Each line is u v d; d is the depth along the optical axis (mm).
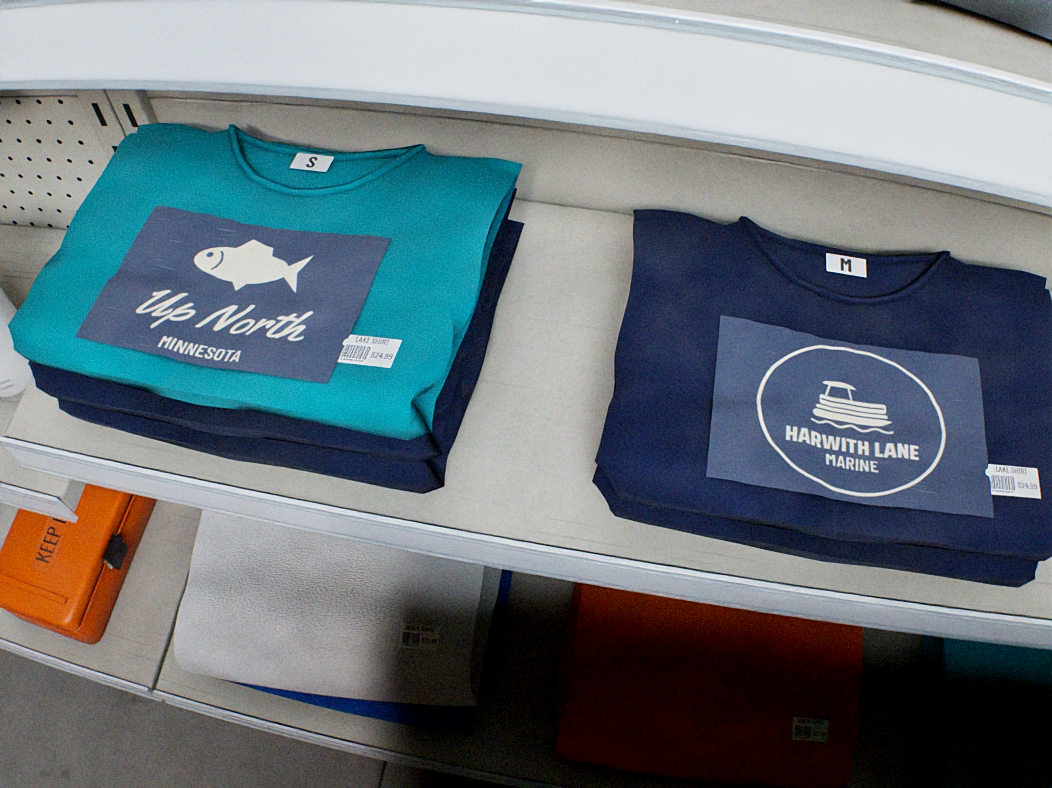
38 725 992
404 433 505
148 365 511
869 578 544
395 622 783
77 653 901
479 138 653
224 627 783
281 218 585
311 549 825
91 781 961
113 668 894
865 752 846
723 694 817
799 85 229
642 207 684
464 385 586
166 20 245
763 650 841
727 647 843
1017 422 526
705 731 803
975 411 532
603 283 657
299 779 972
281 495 577
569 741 813
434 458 578
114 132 693
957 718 797
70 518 721
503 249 635
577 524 565
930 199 613
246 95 651
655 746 805
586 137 633
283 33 245
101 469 594
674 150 628
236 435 550
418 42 241
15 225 849
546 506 572
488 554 576
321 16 238
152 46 255
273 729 884
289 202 597
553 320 641
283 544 827
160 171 598
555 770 847
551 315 643
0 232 844
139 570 950
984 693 810
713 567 550
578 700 815
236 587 801
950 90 218
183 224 573
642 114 250
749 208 662
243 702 880
